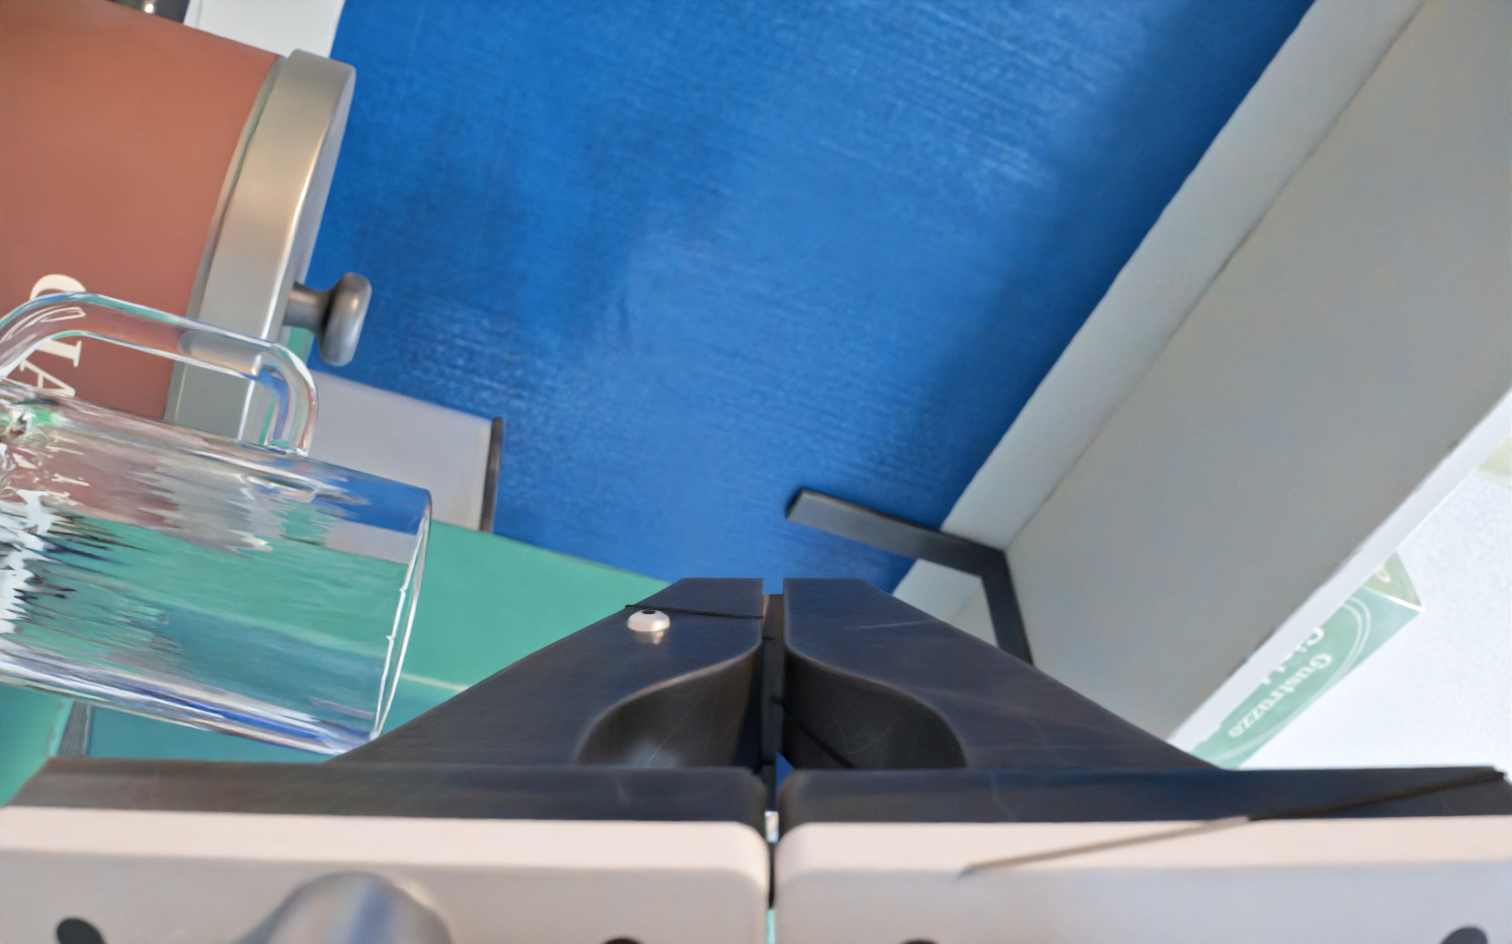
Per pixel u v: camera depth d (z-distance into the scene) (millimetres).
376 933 60
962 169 671
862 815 68
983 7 606
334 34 590
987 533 867
